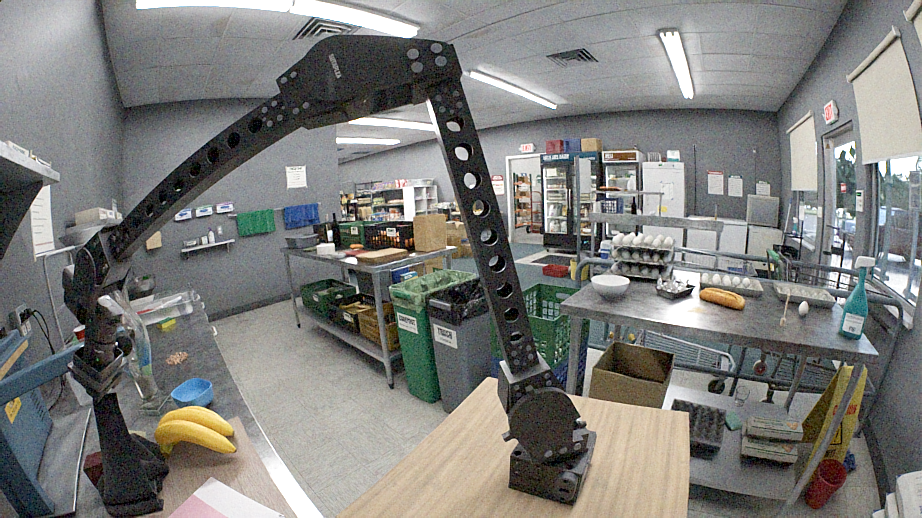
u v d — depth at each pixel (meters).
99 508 0.186
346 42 0.224
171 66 1.888
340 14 1.934
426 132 8.077
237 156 0.256
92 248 0.220
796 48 1.555
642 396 1.201
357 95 0.241
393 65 0.235
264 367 2.447
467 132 0.281
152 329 0.976
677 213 4.789
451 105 0.273
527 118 6.836
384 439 1.686
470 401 0.609
